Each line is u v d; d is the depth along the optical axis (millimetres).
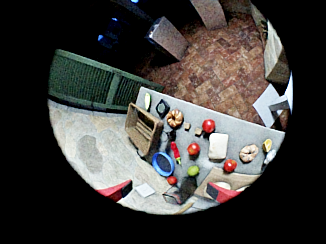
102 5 1339
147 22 2494
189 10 1951
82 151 323
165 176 448
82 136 464
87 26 1851
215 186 51
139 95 808
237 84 1023
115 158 476
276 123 504
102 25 2825
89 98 932
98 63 871
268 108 655
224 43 1218
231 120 325
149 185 346
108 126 855
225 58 1187
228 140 309
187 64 1631
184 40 1572
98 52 5699
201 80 1392
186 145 429
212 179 267
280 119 457
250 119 820
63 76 536
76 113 688
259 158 170
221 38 1261
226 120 339
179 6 2350
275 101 485
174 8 2517
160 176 453
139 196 223
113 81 1117
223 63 1198
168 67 1939
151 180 395
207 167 323
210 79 1297
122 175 348
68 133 347
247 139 254
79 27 1204
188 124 434
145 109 708
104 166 343
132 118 712
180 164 416
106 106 1168
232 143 293
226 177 230
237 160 248
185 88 1556
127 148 657
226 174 238
